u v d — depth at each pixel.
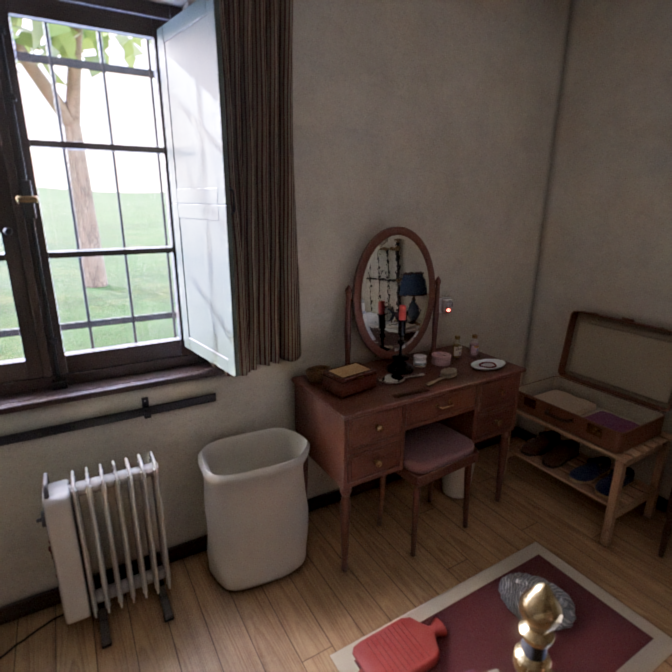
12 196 1.477
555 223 2.670
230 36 1.498
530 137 2.508
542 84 2.457
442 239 2.363
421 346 2.471
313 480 2.314
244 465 2.014
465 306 2.569
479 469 2.718
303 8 1.732
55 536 1.494
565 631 1.693
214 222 1.478
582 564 2.014
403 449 1.935
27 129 1.463
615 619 1.744
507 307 2.755
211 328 1.640
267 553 1.840
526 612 0.574
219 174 1.389
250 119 1.579
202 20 1.317
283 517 1.839
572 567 1.997
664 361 2.221
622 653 1.612
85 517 1.778
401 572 1.961
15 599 1.719
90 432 1.711
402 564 2.004
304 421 2.050
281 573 1.900
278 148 1.723
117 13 1.509
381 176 2.085
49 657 1.586
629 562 2.027
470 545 2.118
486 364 2.246
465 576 1.944
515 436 3.100
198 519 2.033
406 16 1.956
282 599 1.824
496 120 2.354
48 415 1.625
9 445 1.586
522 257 2.714
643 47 2.167
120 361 1.777
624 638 1.668
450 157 2.260
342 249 2.074
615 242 2.396
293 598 1.829
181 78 1.482
